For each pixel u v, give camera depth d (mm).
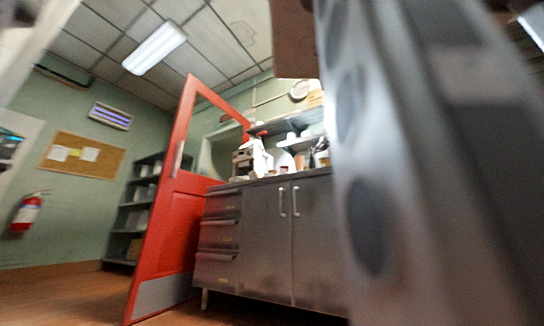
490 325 53
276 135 2287
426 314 67
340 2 162
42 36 762
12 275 2000
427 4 110
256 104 2662
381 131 97
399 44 99
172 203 1412
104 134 2926
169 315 1185
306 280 921
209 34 2306
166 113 3854
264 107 2577
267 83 2723
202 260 1306
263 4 2006
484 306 55
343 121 157
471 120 78
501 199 65
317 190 1050
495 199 65
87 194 2628
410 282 76
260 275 1052
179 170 1505
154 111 3694
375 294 105
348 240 144
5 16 293
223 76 2942
